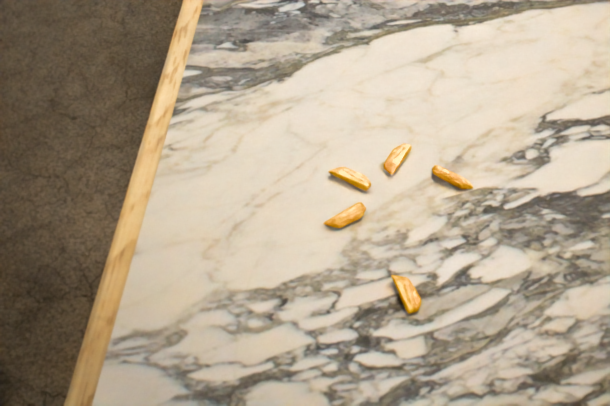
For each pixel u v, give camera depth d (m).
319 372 0.545
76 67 2.100
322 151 0.643
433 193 0.622
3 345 1.693
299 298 0.574
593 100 0.671
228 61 0.692
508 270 0.587
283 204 0.616
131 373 0.545
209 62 0.692
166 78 0.684
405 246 0.597
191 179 0.628
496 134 0.652
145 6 2.217
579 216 0.611
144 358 0.550
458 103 0.669
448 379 0.543
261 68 0.688
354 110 0.665
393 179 0.629
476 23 0.717
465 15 0.722
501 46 0.703
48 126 1.998
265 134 0.651
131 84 2.070
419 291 0.578
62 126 1.998
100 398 0.535
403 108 0.666
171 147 0.644
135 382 0.541
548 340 0.558
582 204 0.617
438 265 0.589
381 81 0.681
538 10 0.726
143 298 0.574
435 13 0.723
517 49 0.701
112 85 2.068
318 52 0.698
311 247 0.596
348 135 0.651
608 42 0.706
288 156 0.640
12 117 2.012
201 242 0.598
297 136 0.650
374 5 0.728
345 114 0.662
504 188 0.625
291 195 0.620
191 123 0.657
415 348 0.555
